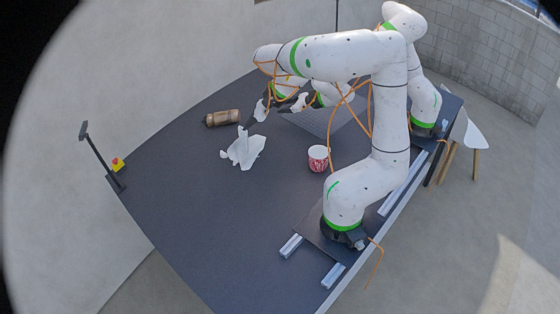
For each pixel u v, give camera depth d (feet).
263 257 3.260
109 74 3.429
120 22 2.963
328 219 3.011
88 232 4.571
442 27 9.712
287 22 6.195
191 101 5.416
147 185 3.927
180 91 5.018
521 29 7.017
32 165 2.810
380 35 1.915
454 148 6.901
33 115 2.445
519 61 8.213
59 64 2.436
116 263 5.646
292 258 3.251
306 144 4.291
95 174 4.211
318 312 5.049
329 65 1.801
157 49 3.962
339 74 1.881
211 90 5.702
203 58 4.980
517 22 6.914
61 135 3.159
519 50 7.833
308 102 4.066
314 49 1.790
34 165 2.852
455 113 4.872
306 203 3.675
